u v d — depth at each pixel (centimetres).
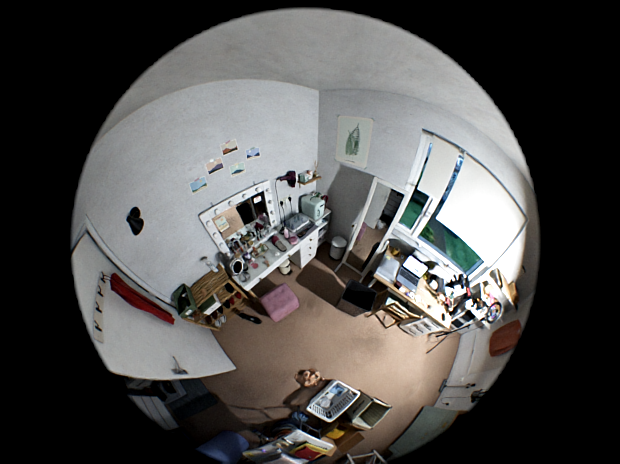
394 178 109.7
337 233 224.1
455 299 100.2
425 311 92.2
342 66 30.6
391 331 140.7
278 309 132.2
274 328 153.7
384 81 35.5
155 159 37.0
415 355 104.6
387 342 130.6
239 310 157.5
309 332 151.2
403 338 129.1
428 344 109.2
